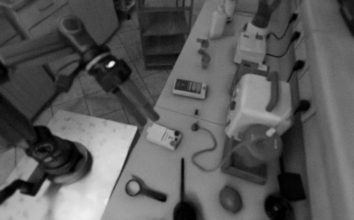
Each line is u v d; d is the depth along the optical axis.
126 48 2.403
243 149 0.658
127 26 2.700
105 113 1.807
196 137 0.703
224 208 0.539
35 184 0.550
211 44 1.048
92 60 0.344
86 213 0.587
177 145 0.681
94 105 1.857
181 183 0.594
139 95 0.349
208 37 1.087
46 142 0.486
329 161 0.204
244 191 0.597
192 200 0.576
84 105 1.853
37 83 1.603
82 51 0.349
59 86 0.317
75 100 1.885
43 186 0.628
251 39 0.935
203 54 0.994
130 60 2.271
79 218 0.578
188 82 0.825
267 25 1.048
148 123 0.731
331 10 0.377
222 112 0.776
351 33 0.328
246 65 0.813
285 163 0.657
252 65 0.818
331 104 0.233
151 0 3.191
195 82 0.826
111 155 0.700
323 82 0.258
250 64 0.818
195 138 0.701
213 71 0.919
